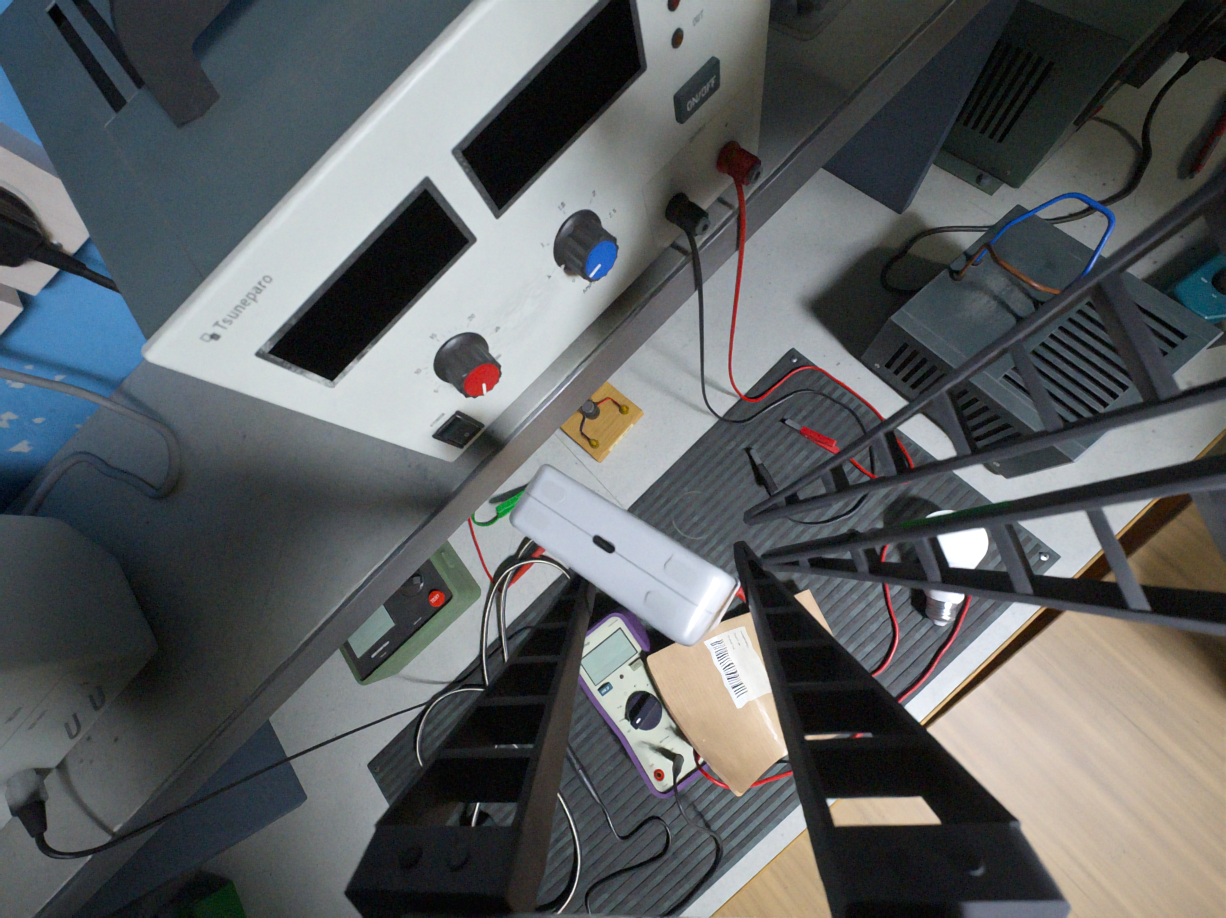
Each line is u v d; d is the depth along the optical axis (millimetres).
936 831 83
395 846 97
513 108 138
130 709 288
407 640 536
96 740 290
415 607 542
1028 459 415
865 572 121
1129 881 421
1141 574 466
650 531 139
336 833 569
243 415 316
